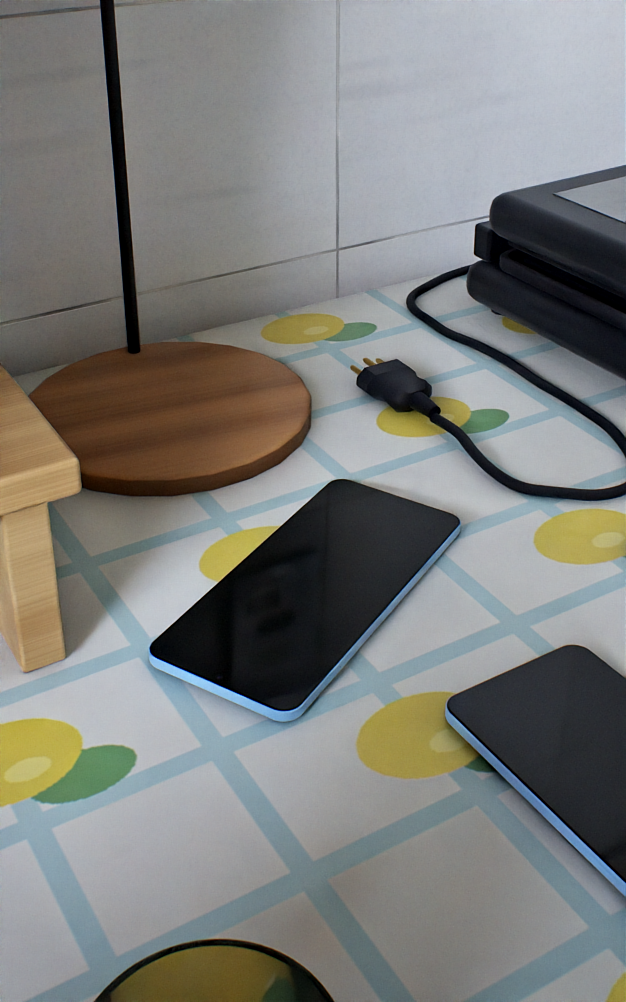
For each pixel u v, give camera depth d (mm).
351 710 519
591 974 408
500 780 484
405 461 698
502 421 740
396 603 577
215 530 637
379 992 402
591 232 764
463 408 754
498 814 468
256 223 866
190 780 484
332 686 532
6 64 732
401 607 581
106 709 519
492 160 957
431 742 502
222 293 874
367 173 899
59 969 409
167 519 646
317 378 789
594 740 492
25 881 441
